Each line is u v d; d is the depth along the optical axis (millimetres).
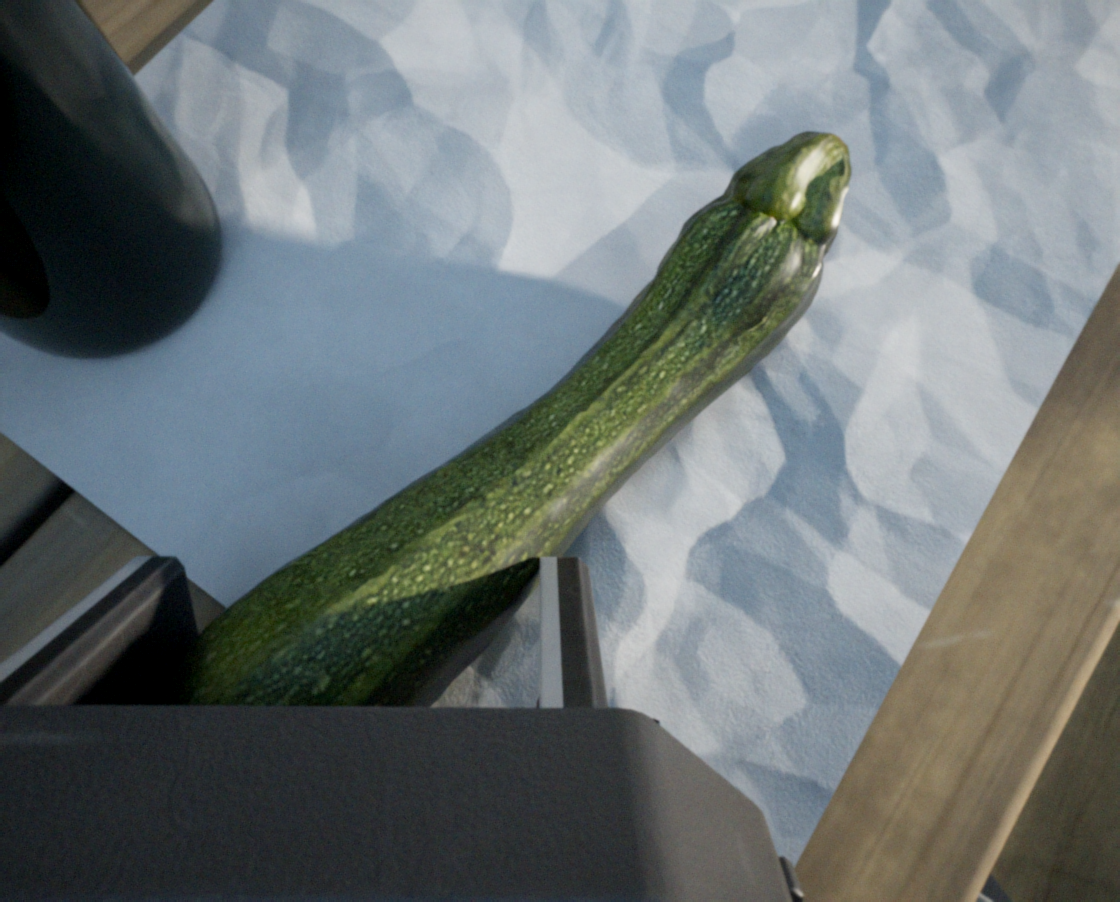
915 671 161
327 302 191
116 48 219
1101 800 872
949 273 190
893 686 161
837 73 211
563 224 197
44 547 173
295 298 192
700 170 202
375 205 200
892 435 177
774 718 158
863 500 173
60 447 180
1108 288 189
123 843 66
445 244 196
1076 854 855
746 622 165
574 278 192
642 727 79
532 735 77
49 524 175
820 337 186
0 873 63
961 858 150
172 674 139
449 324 189
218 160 205
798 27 216
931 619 165
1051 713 158
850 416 179
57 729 78
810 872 150
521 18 219
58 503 184
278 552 171
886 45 213
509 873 63
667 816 69
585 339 187
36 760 75
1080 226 194
